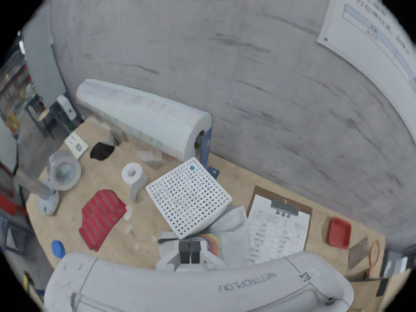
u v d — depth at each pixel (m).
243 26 0.166
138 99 0.258
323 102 0.198
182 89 0.336
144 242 0.304
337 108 0.188
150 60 0.296
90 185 0.361
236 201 0.396
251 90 0.260
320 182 0.342
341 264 0.266
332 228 0.325
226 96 0.298
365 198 0.270
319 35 0.116
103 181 0.378
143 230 0.321
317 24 0.105
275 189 0.427
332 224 0.333
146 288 0.052
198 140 0.275
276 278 0.064
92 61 0.375
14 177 0.105
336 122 0.207
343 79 0.145
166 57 0.275
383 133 0.141
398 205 0.169
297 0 0.088
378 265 0.191
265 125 0.308
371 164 0.201
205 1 0.144
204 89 0.309
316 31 0.115
